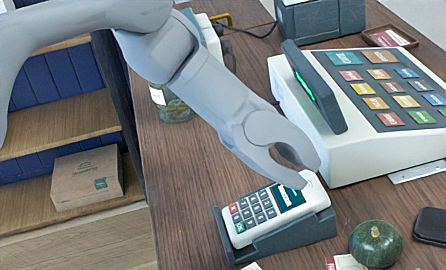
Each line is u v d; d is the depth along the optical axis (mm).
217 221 844
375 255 728
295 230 791
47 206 2365
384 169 895
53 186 2316
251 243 814
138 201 2379
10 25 474
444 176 881
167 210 932
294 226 786
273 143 665
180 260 833
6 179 2547
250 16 1540
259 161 650
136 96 1277
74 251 2195
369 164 883
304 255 798
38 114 2298
